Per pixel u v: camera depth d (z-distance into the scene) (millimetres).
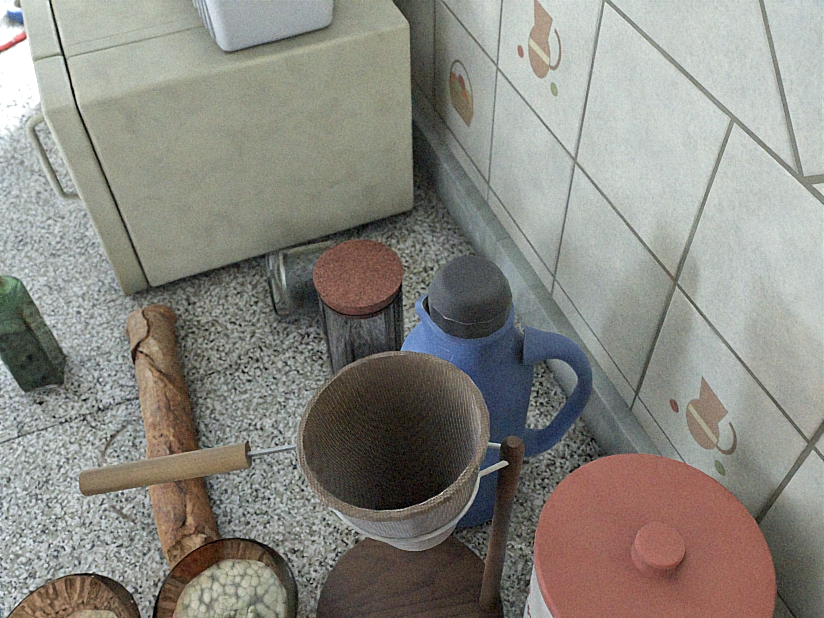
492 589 692
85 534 802
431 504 450
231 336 955
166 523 767
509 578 766
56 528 806
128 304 989
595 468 615
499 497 565
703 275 615
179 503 776
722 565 564
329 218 1015
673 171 610
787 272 526
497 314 596
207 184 904
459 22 904
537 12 729
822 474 557
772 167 509
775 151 502
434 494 585
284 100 864
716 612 544
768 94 493
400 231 1060
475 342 606
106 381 918
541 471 837
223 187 916
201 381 915
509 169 897
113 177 851
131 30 856
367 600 739
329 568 775
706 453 691
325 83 869
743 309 581
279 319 970
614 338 785
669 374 708
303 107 880
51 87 795
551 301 890
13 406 898
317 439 510
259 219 971
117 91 788
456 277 600
